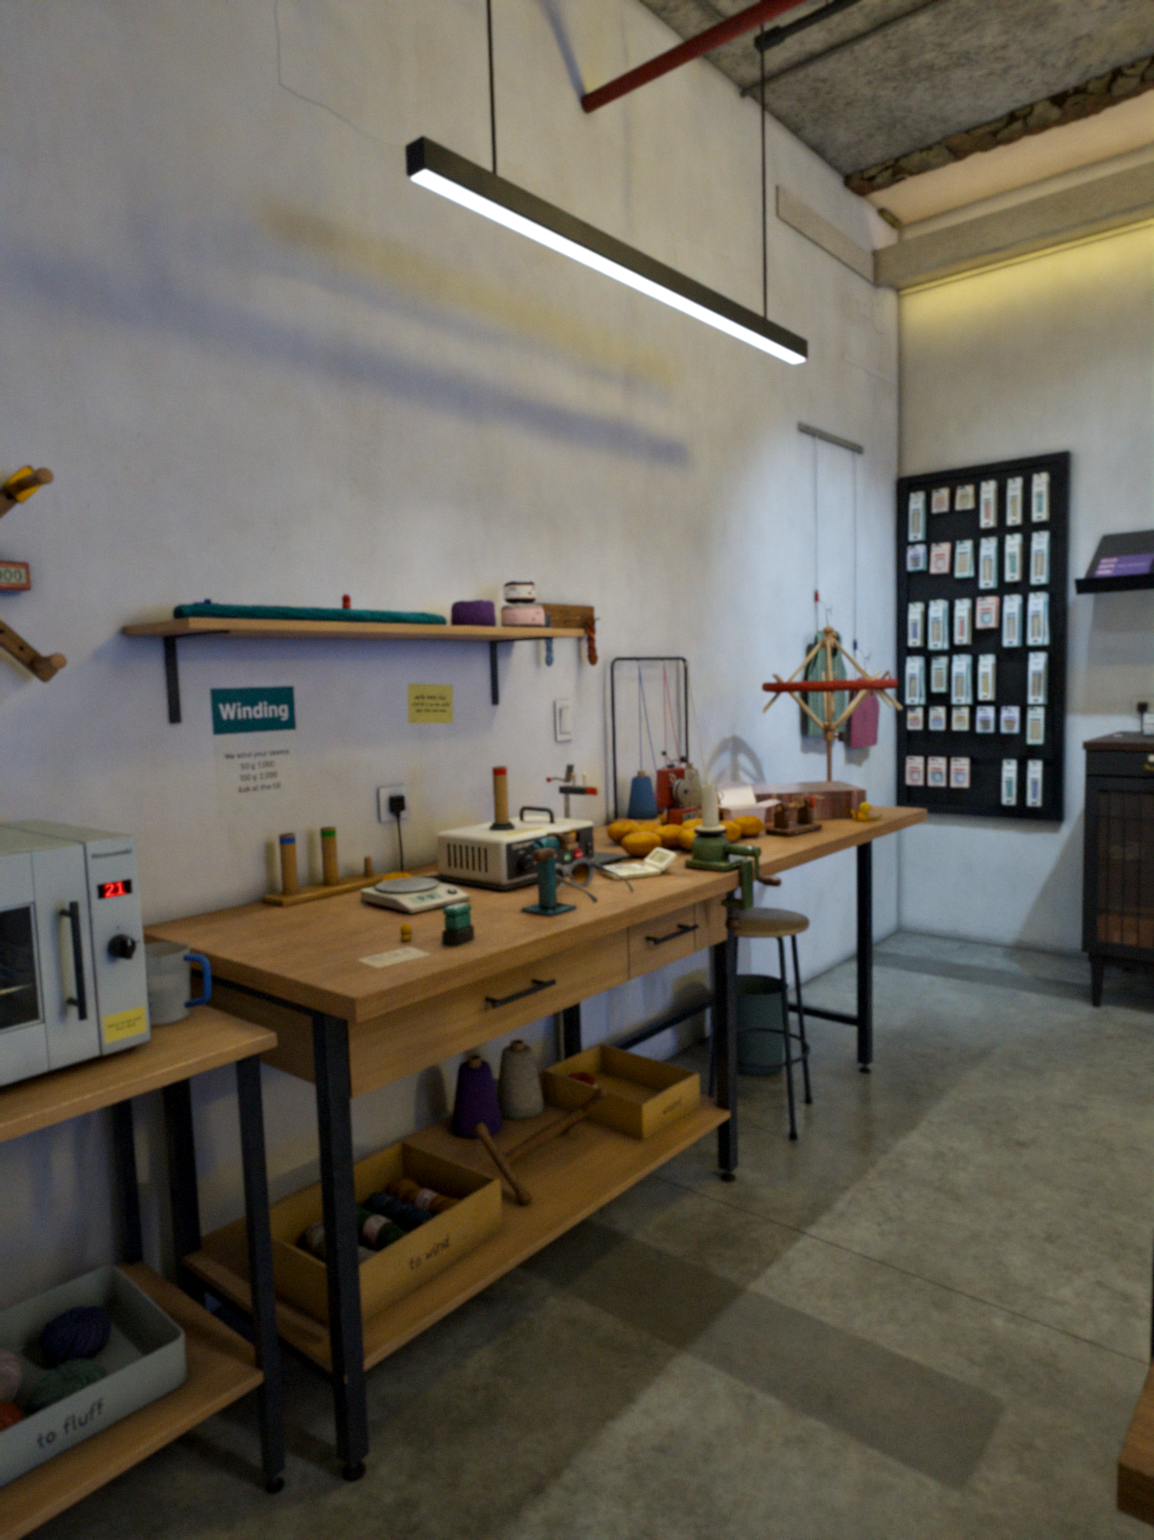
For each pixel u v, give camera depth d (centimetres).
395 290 233.2
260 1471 163.7
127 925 143.5
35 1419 137.9
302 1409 177.4
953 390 449.3
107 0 179.9
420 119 237.1
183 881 197.7
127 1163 185.5
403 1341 167.6
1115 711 418.2
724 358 346.2
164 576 192.3
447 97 243.4
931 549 459.1
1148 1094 296.0
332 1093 154.2
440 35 240.9
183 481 194.5
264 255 206.3
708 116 332.7
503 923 184.8
